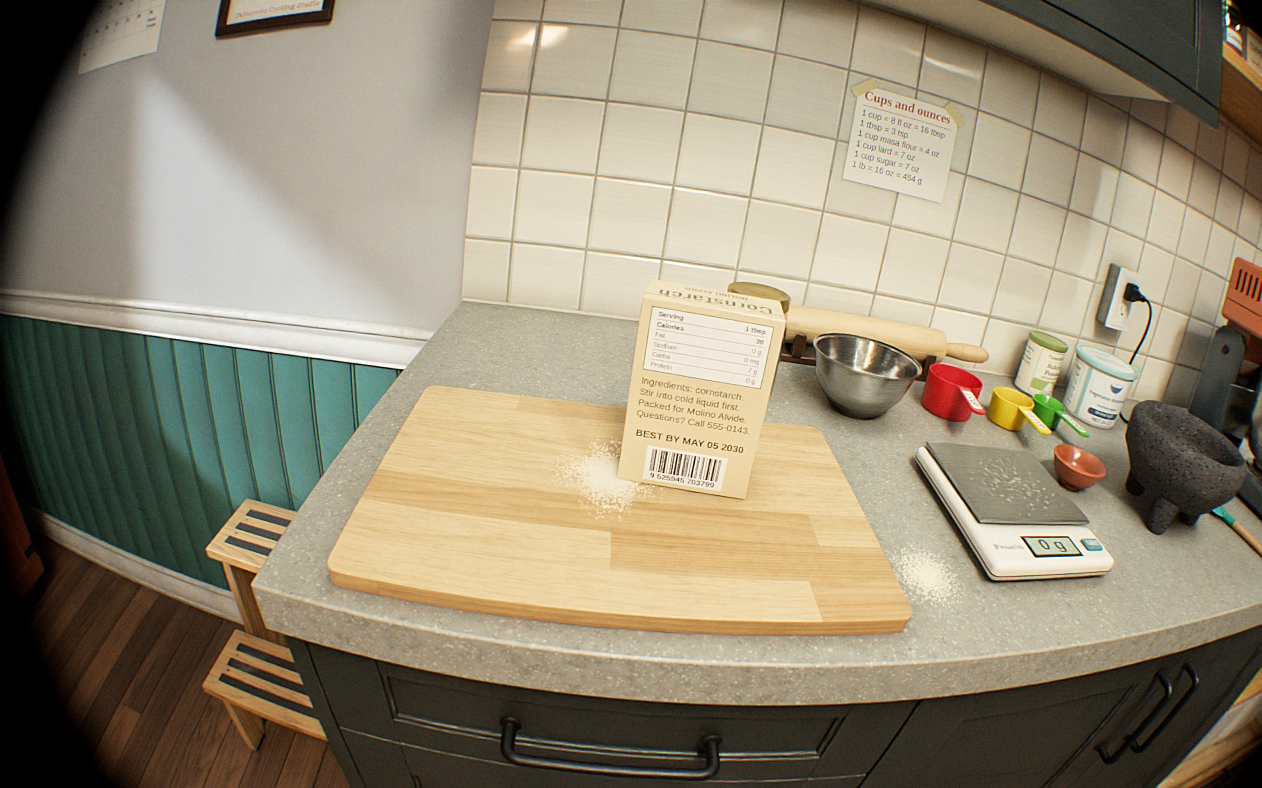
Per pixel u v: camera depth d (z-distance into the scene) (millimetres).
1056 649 417
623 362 818
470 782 490
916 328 915
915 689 417
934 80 825
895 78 825
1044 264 951
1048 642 423
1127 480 689
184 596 1218
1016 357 1022
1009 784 578
